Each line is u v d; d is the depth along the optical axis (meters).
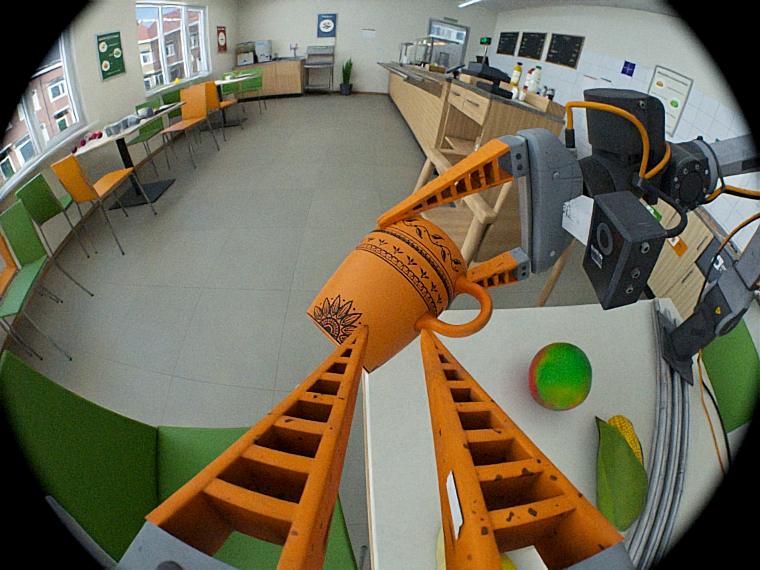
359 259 0.156
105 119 1.382
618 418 0.175
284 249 1.399
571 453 0.188
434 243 0.154
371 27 3.911
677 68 0.708
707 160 0.080
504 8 3.005
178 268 1.226
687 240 0.988
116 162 1.772
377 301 0.142
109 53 0.973
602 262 0.126
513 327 0.300
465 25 3.791
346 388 0.062
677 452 0.134
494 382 0.249
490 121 1.154
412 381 0.246
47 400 0.124
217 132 2.930
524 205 0.170
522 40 3.044
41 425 0.094
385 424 0.215
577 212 0.145
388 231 0.162
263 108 3.902
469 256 0.513
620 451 0.143
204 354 0.931
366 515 0.616
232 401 0.826
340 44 4.187
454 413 0.053
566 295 1.368
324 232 1.525
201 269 1.241
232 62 3.782
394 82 4.084
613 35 1.281
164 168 2.146
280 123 3.115
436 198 0.157
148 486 0.249
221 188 1.825
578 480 0.165
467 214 0.787
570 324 0.308
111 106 1.395
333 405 0.054
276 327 1.072
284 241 1.443
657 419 0.189
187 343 0.948
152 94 1.911
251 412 0.813
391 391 0.238
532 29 2.677
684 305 1.020
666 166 0.108
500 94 1.064
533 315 0.315
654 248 0.088
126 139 1.830
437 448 0.053
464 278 0.162
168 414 0.722
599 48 1.603
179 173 2.037
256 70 3.217
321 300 0.152
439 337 0.283
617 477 0.128
